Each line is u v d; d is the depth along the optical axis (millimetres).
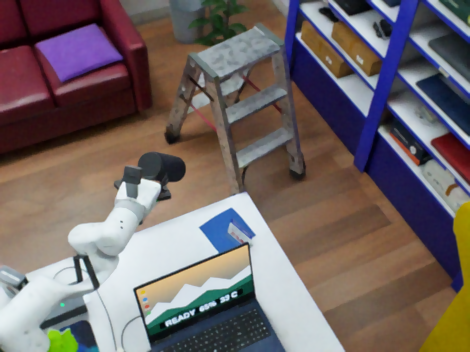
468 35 2144
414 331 2610
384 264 2828
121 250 1340
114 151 3249
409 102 2771
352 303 2690
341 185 3135
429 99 2498
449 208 2622
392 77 2636
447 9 2246
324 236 2923
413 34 2463
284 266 1898
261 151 2889
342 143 3332
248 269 1722
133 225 1384
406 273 2799
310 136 3361
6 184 3081
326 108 3374
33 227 2912
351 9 2862
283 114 2917
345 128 3247
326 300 2697
